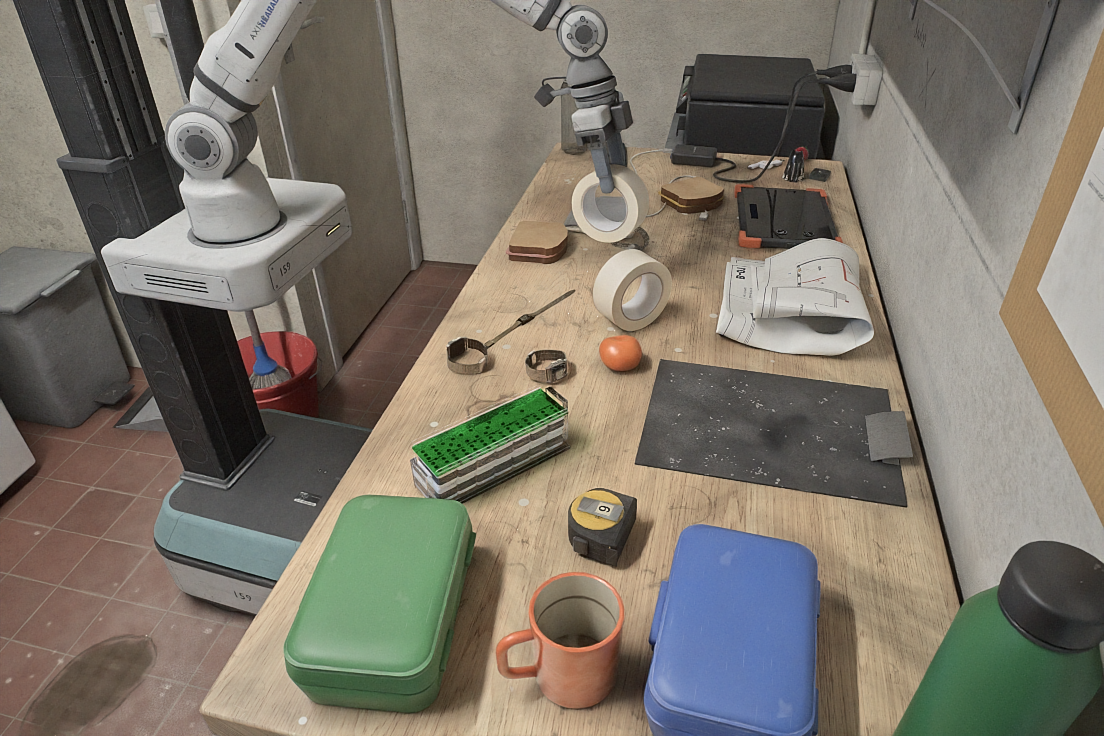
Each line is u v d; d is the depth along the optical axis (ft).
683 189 5.010
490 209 9.196
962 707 1.556
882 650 2.279
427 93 8.493
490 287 4.170
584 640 2.311
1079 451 1.785
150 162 4.056
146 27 5.608
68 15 3.430
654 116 8.095
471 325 3.850
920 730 1.713
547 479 2.924
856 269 3.998
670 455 3.011
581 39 3.391
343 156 7.460
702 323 3.833
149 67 5.805
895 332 3.788
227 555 4.876
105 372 7.367
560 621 2.267
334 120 7.193
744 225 4.670
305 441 5.558
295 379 6.423
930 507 2.764
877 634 2.326
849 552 2.599
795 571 2.236
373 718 2.129
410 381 3.463
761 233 4.571
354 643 2.057
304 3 3.352
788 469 2.933
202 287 3.858
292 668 2.040
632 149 5.970
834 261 3.850
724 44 7.508
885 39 4.762
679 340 3.708
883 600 2.431
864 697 2.154
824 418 3.184
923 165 3.595
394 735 2.087
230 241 3.914
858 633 2.332
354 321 8.153
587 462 3.000
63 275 6.642
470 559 2.423
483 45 8.038
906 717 1.808
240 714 2.139
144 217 4.080
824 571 2.534
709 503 2.805
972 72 2.995
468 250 9.611
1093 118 1.881
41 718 4.676
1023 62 2.473
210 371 4.820
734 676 1.958
